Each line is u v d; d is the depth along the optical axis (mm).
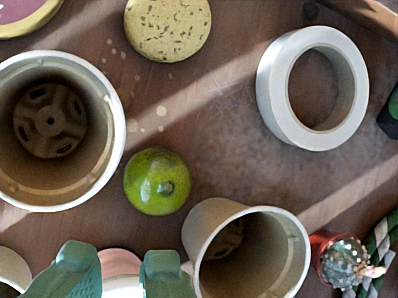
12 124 283
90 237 320
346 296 407
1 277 220
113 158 235
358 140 393
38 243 307
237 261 348
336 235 351
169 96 323
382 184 414
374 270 312
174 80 322
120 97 311
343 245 340
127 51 307
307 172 378
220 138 343
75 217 313
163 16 277
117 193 322
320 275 354
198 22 285
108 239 325
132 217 329
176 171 271
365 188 406
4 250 287
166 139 328
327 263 343
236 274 334
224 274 336
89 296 165
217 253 360
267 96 328
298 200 379
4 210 294
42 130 291
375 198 413
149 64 314
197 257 259
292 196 376
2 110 251
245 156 353
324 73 367
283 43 322
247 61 340
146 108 319
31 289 149
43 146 294
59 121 295
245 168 355
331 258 336
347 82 361
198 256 258
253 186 361
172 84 322
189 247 306
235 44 334
